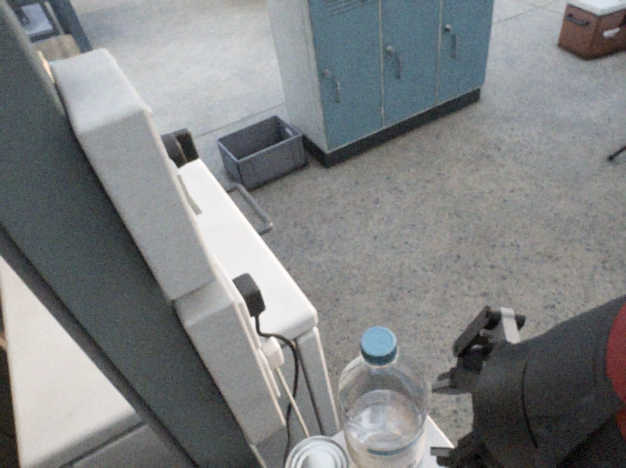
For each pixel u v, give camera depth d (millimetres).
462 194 2402
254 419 558
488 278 2008
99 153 286
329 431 1226
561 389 179
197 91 3530
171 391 492
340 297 2021
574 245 2085
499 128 2773
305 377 1018
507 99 2987
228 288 438
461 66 2726
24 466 740
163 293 411
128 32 4611
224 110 3282
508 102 2961
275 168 2621
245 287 499
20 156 288
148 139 297
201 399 526
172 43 4266
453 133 2789
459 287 1991
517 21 3807
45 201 312
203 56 3977
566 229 2157
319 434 1206
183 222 346
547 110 2853
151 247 344
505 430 222
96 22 4944
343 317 1945
